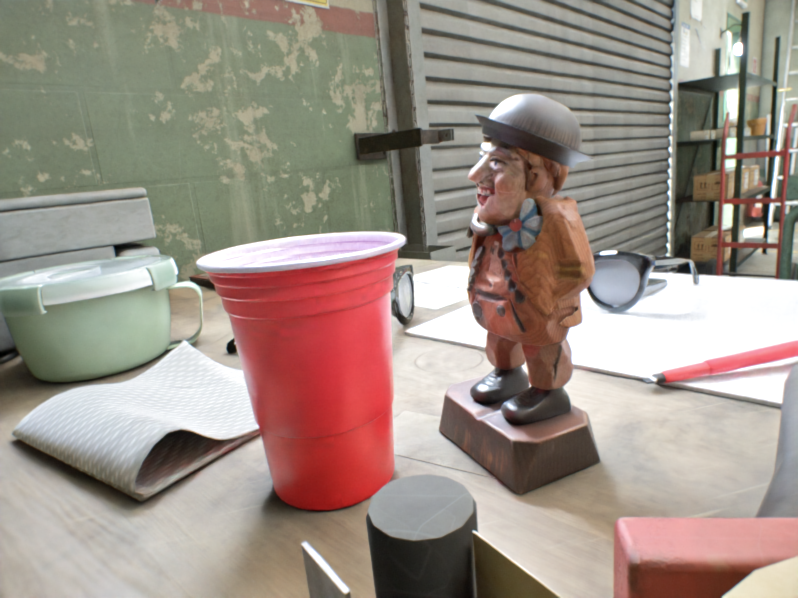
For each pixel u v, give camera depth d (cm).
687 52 384.1
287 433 22.7
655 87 326.1
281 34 136.9
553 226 22.6
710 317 44.3
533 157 22.7
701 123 427.6
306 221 148.6
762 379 31.9
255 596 19.3
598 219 280.8
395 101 168.6
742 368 32.9
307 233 149.2
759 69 576.5
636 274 45.9
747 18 318.1
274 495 25.5
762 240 431.2
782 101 548.8
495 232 25.0
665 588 13.4
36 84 99.3
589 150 264.9
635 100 307.8
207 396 37.1
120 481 26.1
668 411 29.9
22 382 45.8
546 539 20.8
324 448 22.8
